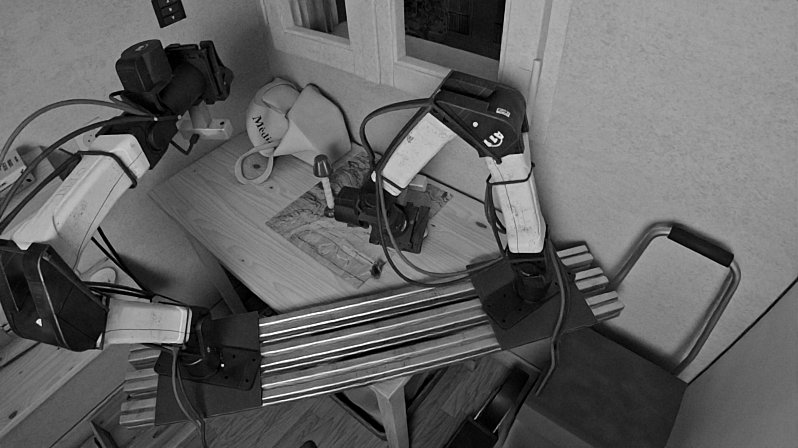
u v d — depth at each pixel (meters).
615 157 0.761
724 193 0.651
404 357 0.732
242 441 1.343
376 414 1.322
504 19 0.695
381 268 0.881
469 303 0.795
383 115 1.127
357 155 1.189
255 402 0.668
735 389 0.656
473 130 0.535
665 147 0.682
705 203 0.687
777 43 0.469
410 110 1.049
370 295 0.818
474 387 1.458
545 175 0.899
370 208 0.715
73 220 0.389
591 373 0.831
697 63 0.565
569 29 0.671
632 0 0.574
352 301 0.809
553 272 0.745
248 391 0.681
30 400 0.821
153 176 1.176
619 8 0.595
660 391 0.792
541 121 0.819
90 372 1.247
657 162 0.709
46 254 0.334
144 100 0.505
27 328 0.362
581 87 0.723
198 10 1.052
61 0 0.765
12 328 0.366
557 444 0.851
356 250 0.947
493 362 1.520
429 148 0.608
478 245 0.947
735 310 0.759
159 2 0.944
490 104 0.540
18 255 0.355
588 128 0.764
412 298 0.809
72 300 0.369
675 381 0.806
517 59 0.724
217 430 1.369
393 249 0.945
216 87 0.633
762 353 0.620
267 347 0.745
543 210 0.963
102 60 0.909
